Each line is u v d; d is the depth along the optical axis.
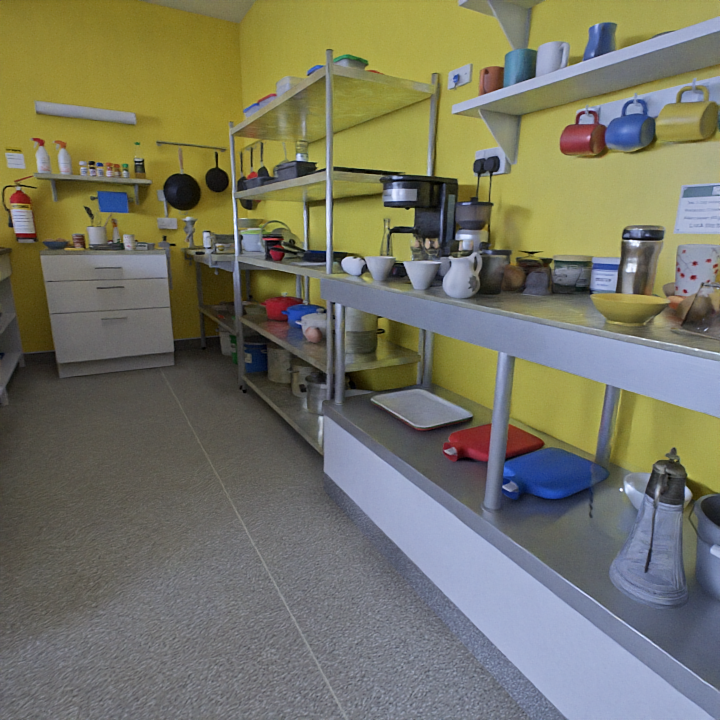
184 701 1.086
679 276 1.059
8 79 3.258
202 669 1.166
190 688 1.117
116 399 2.994
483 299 1.142
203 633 1.270
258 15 3.482
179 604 1.366
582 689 0.928
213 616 1.326
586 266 1.310
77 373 3.450
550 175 1.479
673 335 0.759
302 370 2.651
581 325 0.831
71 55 3.395
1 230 3.426
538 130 1.499
